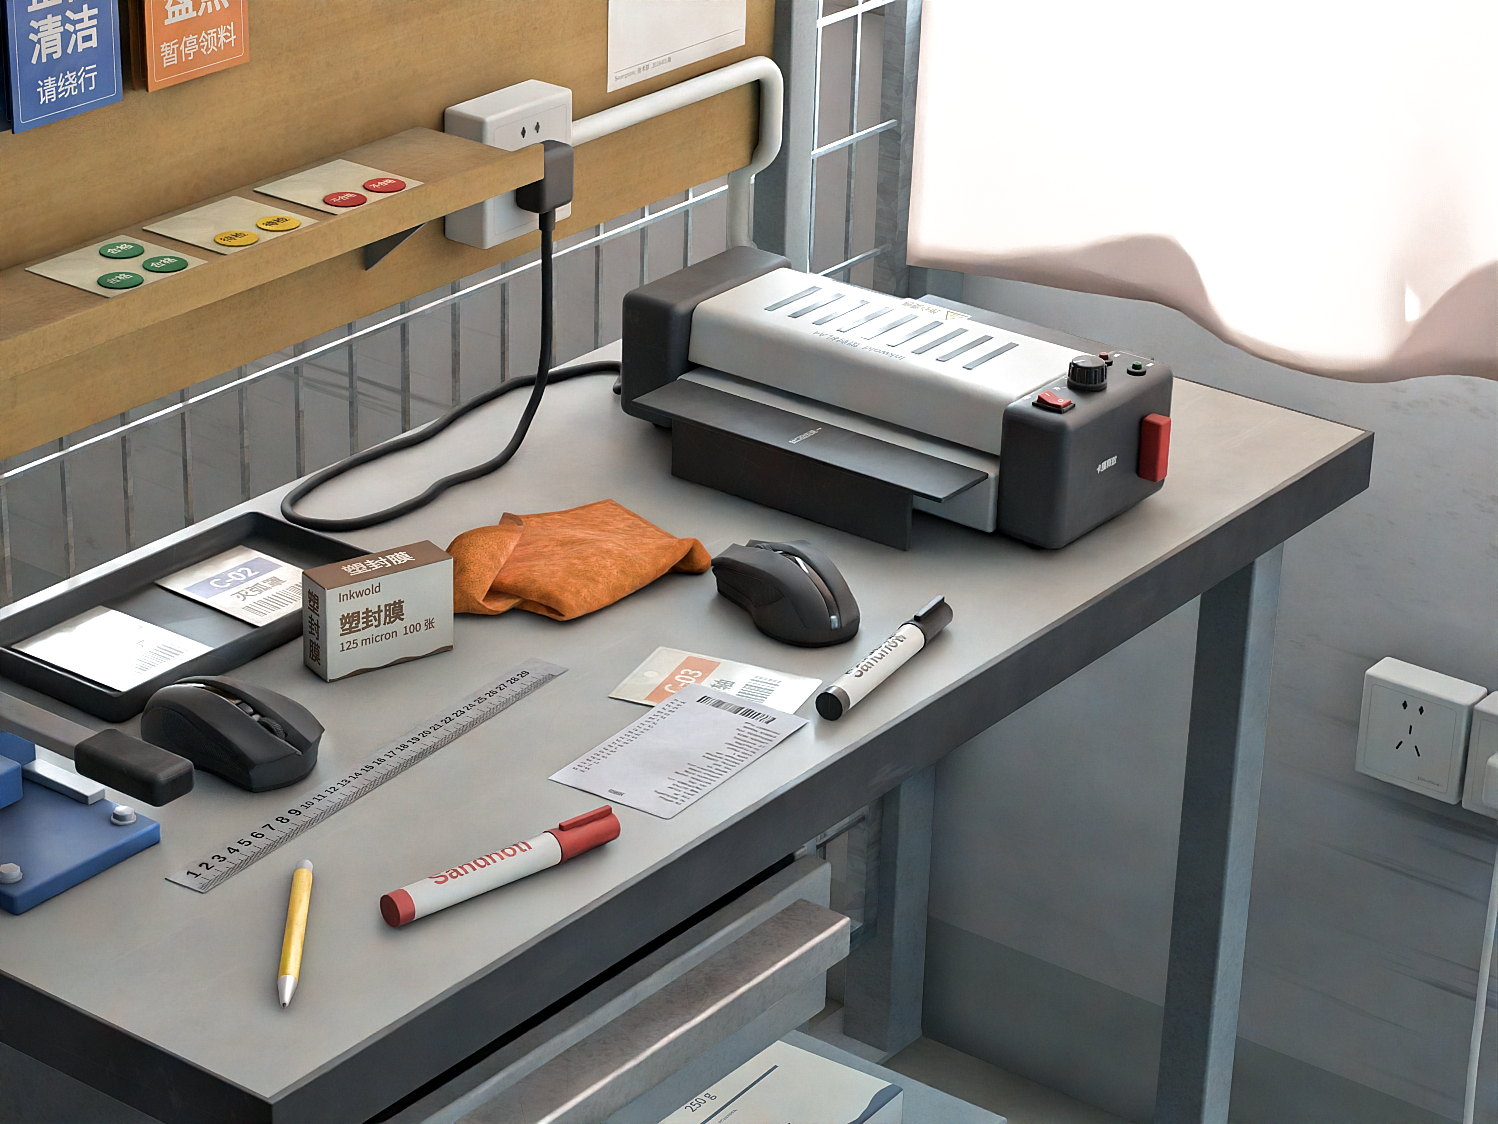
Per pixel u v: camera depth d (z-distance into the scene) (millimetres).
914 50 2788
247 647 2060
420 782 1943
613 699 2037
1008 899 3087
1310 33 2439
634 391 2380
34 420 2075
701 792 1940
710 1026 1925
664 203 3072
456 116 2283
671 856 1877
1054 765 3011
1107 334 2841
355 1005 1738
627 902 1850
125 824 1866
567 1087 1851
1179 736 2923
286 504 2250
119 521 3636
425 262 2316
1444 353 2526
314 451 3431
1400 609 2759
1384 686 2747
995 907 3099
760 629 2118
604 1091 1859
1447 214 2482
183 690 1953
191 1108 1696
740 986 1945
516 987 1791
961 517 2249
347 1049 1703
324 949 1784
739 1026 1949
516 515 2197
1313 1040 2939
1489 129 2460
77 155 2045
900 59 2782
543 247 2328
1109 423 2221
